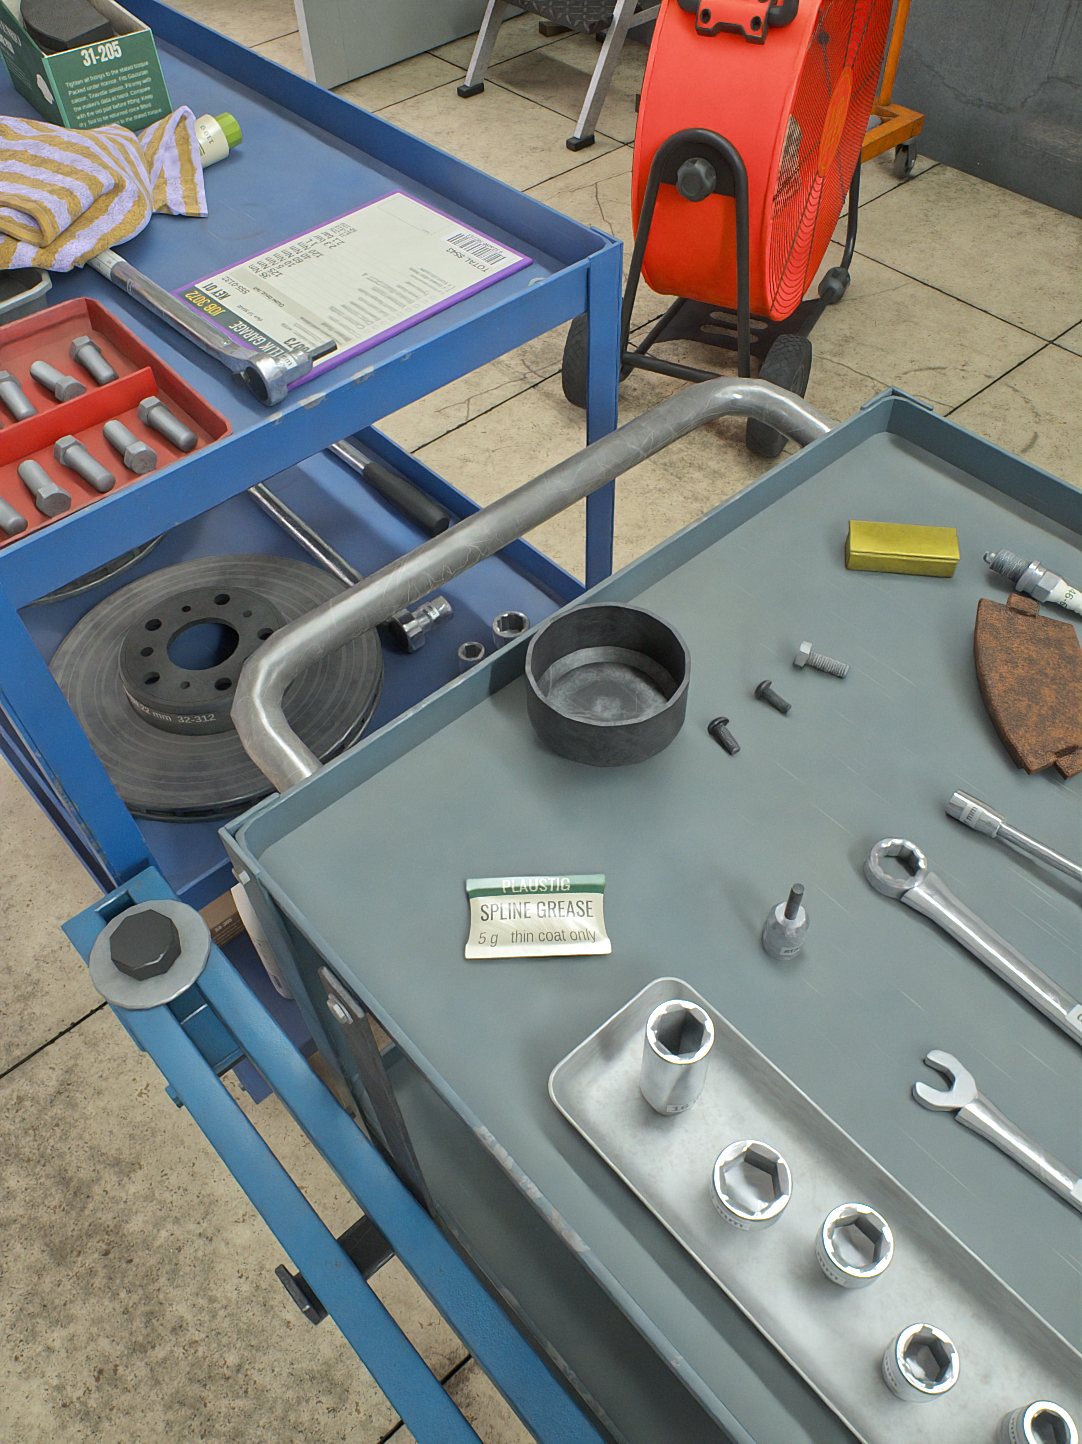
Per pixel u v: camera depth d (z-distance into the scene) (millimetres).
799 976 485
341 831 538
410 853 529
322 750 971
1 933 1445
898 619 615
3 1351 1144
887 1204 420
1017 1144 433
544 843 531
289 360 725
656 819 538
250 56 1003
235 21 3337
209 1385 1120
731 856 524
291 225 883
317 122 978
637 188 1775
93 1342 1147
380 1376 586
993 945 483
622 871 520
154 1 1081
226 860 886
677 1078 404
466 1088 458
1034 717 552
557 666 576
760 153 1661
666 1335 400
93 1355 1140
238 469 669
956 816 527
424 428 2083
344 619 587
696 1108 449
